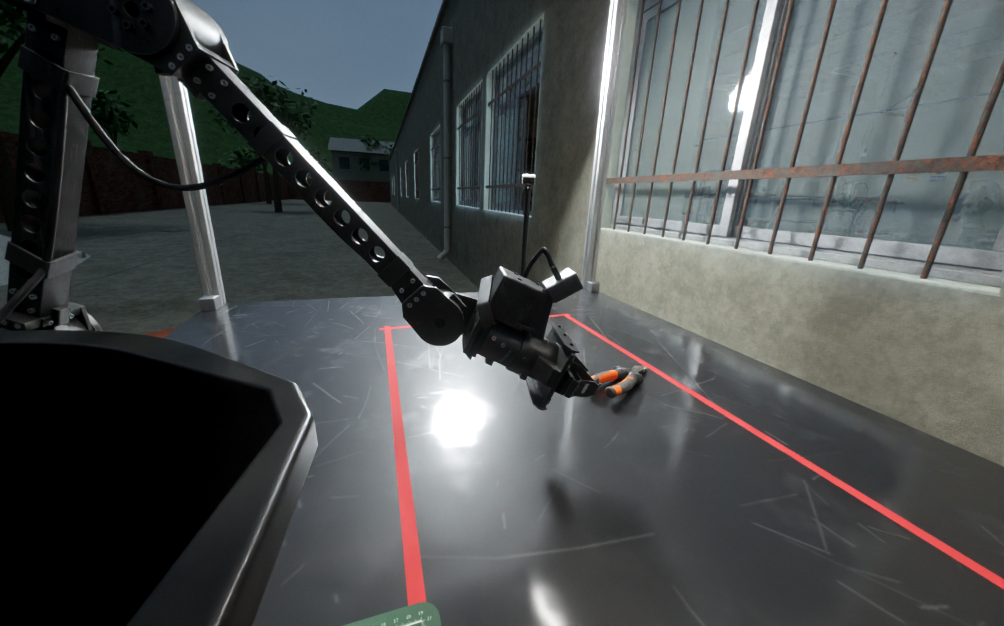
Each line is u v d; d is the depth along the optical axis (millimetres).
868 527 418
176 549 159
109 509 173
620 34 1224
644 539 391
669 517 420
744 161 1349
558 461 503
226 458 131
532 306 462
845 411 657
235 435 130
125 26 326
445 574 347
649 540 390
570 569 356
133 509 169
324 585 333
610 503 436
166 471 154
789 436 579
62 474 173
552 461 502
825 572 364
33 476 172
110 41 330
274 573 342
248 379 134
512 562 361
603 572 355
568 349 461
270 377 135
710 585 347
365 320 1021
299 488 98
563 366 453
